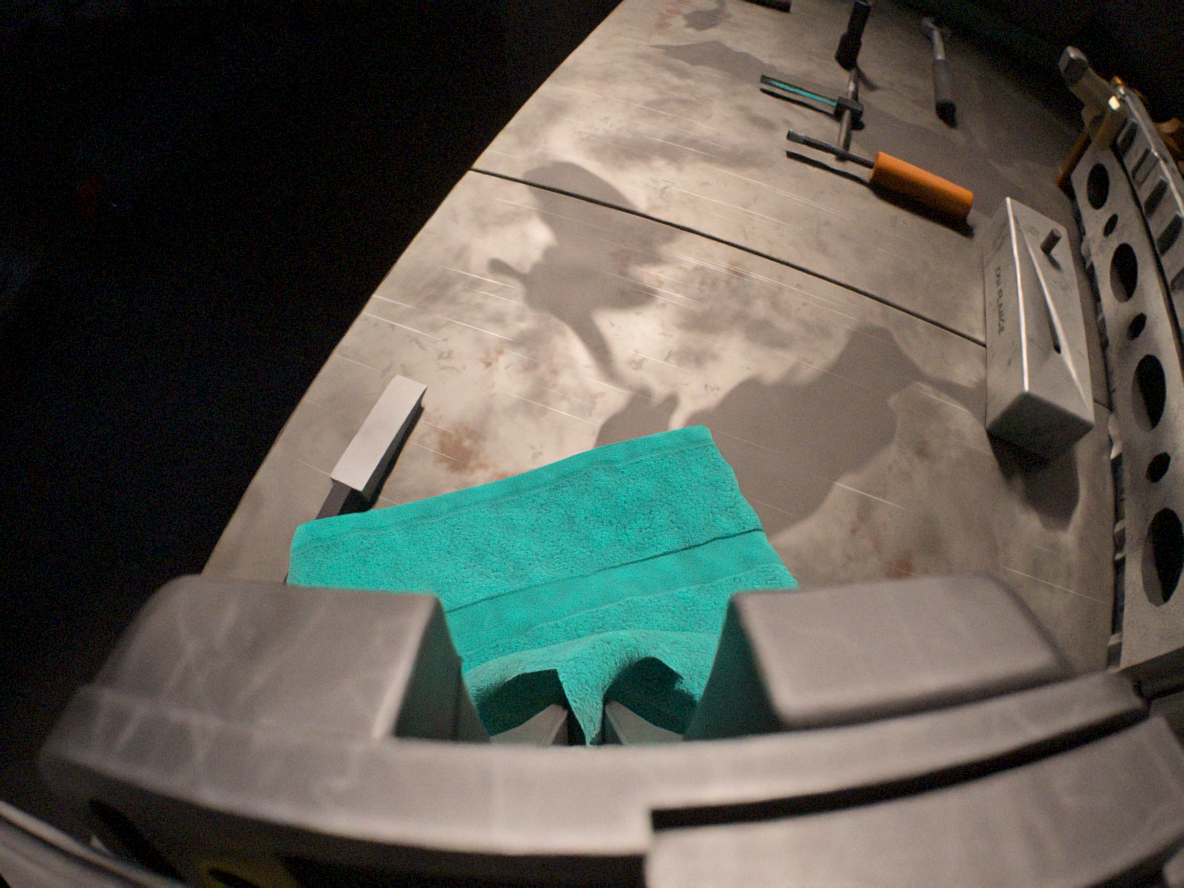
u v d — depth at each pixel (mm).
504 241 332
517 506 259
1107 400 315
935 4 556
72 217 1542
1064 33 498
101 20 2390
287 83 1677
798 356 309
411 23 2071
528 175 359
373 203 1561
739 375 301
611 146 377
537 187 357
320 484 262
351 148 1673
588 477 264
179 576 1071
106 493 1133
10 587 994
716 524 257
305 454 268
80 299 1384
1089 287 362
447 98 1804
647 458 269
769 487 275
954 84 478
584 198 353
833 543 264
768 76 418
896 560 261
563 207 347
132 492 1141
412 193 1583
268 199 1564
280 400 1271
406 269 320
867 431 291
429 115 1757
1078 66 306
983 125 447
